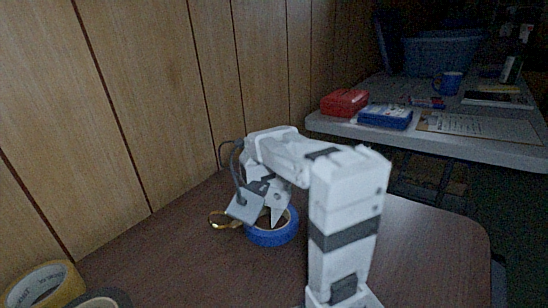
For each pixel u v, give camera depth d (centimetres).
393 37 167.8
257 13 72.6
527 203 153.3
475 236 44.4
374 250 43.8
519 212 147.5
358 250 21.0
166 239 50.6
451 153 76.2
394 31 170.8
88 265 46.4
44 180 42.3
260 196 30.3
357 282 23.2
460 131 81.1
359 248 20.9
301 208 55.4
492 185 171.4
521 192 162.6
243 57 72.6
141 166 55.8
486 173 184.1
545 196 157.2
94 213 50.1
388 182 150.0
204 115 66.5
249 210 29.5
